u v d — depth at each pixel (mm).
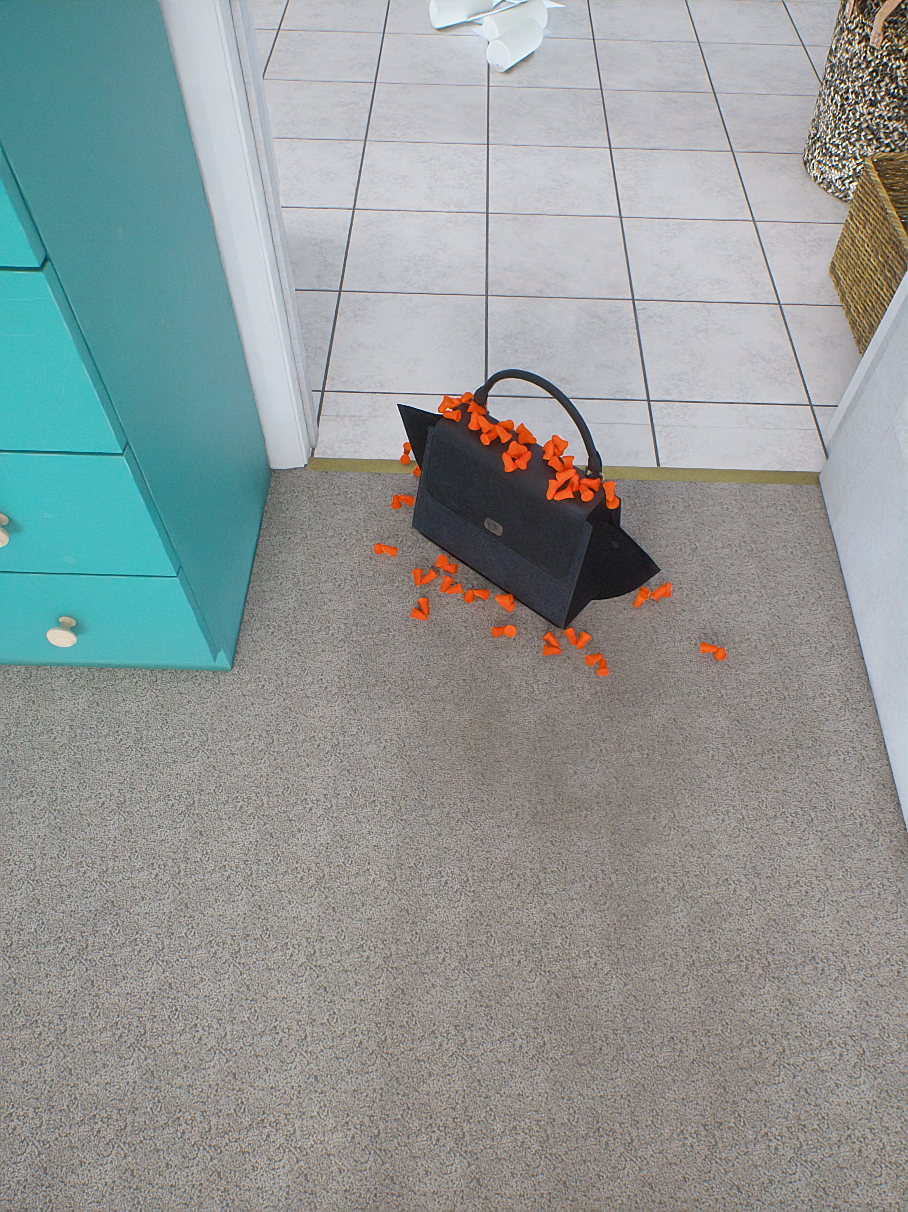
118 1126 895
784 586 1316
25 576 971
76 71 683
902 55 1668
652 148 2068
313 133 2078
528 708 1187
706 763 1144
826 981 990
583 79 2266
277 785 1115
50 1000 963
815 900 1043
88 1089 914
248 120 1005
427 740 1156
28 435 784
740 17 2507
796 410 1544
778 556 1350
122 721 1164
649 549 1353
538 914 1027
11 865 1049
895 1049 951
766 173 2010
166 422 911
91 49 708
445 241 1827
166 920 1015
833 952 1008
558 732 1166
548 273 1768
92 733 1153
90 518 882
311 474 1432
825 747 1161
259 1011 961
